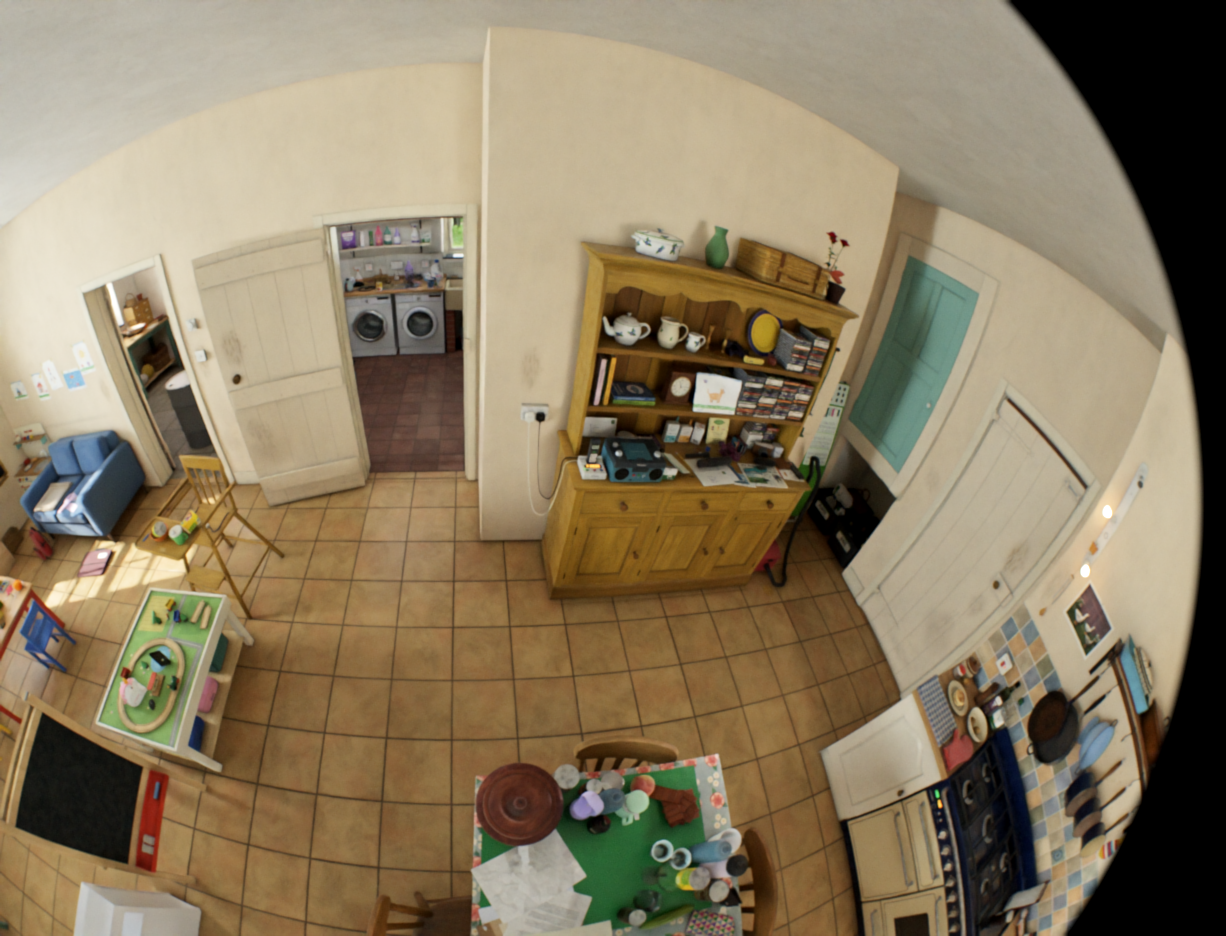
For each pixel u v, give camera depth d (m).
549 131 1.294
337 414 2.887
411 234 4.677
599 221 1.567
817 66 0.554
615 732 1.970
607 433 2.239
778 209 1.398
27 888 0.706
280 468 3.006
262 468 2.949
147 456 3.148
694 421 2.240
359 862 1.468
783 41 0.512
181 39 0.547
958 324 1.269
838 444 2.720
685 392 1.948
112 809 1.010
